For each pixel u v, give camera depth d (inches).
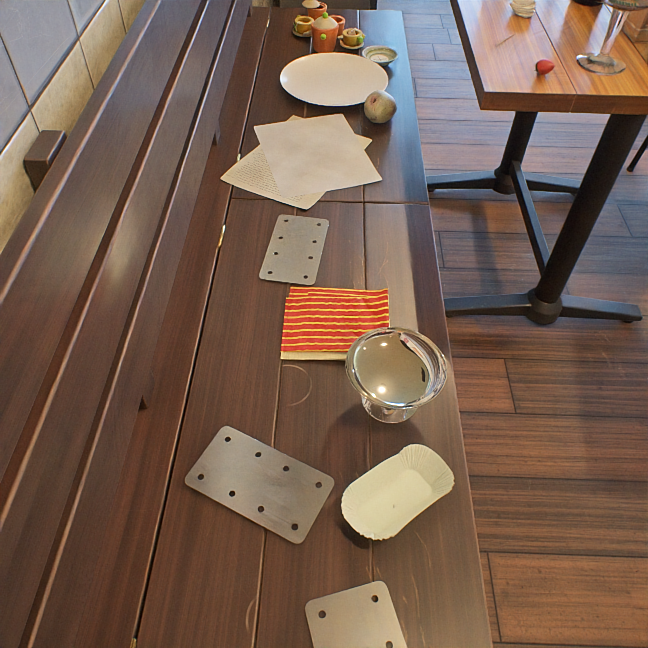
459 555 28.05
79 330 21.71
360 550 28.13
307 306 37.95
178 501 29.60
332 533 28.65
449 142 83.95
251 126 52.57
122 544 28.15
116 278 25.28
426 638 25.68
